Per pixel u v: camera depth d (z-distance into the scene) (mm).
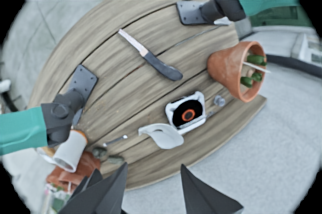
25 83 522
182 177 86
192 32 215
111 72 217
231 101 361
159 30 198
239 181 161
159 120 317
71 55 164
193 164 270
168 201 214
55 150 265
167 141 324
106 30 167
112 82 229
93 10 130
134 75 235
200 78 284
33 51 438
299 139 93
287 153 107
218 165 236
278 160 119
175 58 240
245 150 215
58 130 103
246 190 130
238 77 144
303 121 101
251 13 73
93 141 293
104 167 376
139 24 181
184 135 375
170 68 229
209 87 307
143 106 280
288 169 79
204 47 241
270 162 135
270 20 565
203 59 257
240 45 135
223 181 189
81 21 134
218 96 325
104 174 397
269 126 203
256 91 187
